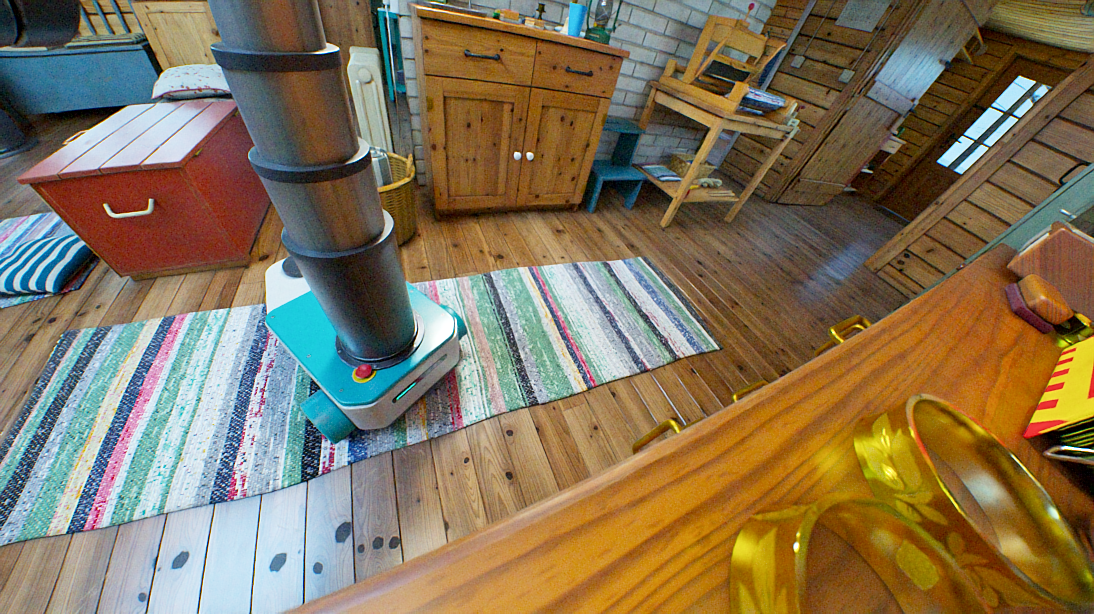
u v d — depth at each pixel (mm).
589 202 1723
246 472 600
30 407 560
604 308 1180
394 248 489
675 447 90
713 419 100
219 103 1007
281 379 753
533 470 728
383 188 981
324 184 338
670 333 1152
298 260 406
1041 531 74
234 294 906
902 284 1881
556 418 834
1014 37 2292
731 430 97
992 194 1417
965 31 1710
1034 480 79
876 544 69
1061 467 112
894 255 1887
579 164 1461
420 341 664
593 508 74
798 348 1248
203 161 803
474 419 784
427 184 1563
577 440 801
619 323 1137
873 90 1893
